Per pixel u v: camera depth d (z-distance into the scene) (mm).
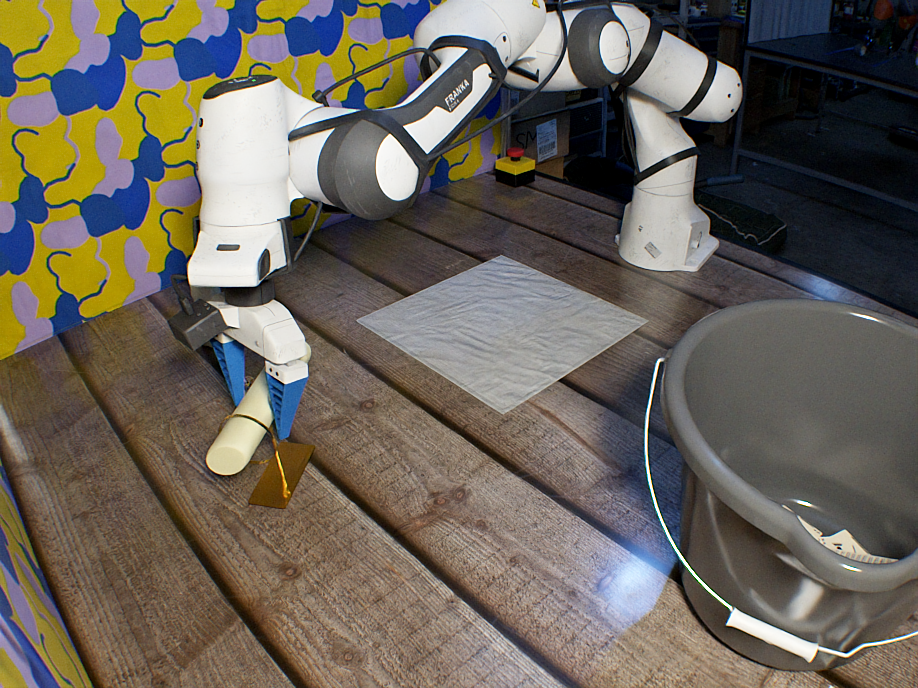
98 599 634
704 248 1274
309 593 655
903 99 6730
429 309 1113
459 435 856
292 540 714
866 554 628
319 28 1199
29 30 841
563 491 770
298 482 789
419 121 604
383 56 1325
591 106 3081
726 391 656
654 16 3386
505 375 958
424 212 1459
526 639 609
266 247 592
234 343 716
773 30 3810
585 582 662
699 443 472
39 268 1014
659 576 663
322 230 1396
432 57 650
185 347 1037
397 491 776
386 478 794
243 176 571
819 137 4958
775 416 690
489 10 717
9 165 909
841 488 689
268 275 618
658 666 575
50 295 1047
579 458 815
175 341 1052
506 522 733
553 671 578
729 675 560
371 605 644
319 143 590
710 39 4035
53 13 856
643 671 572
